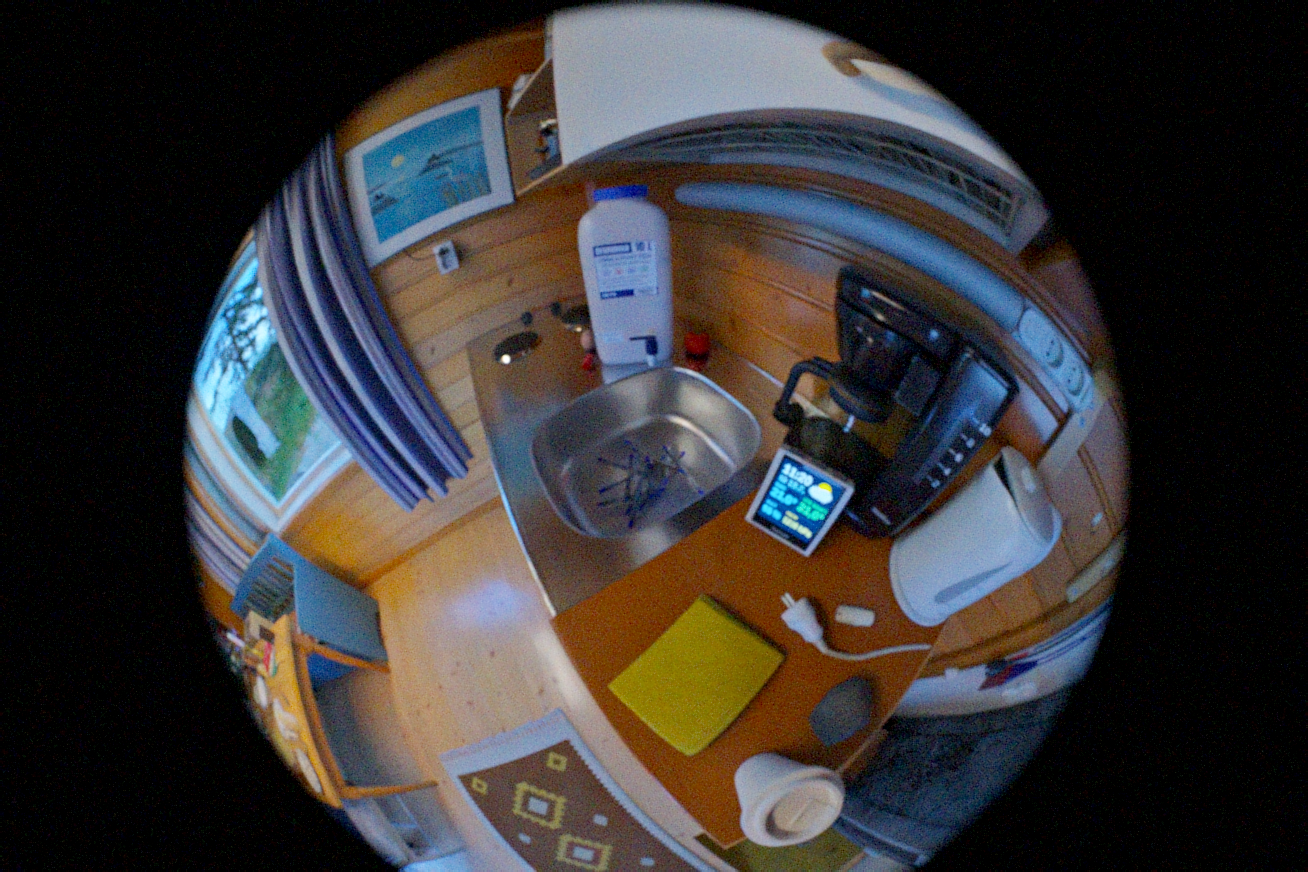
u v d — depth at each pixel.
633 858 0.414
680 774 0.212
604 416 0.665
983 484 0.178
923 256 0.183
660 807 0.618
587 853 0.418
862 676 0.256
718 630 0.302
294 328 0.311
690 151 0.317
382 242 0.418
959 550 0.206
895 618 0.293
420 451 0.965
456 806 0.464
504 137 0.385
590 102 0.140
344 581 1.017
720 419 0.634
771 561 0.370
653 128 0.139
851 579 0.340
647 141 0.244
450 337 0.829
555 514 0.431
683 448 0.694
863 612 0.293
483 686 0.928
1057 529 0.096
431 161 0.315
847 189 0.232
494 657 1.019
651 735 0.246
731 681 0.267
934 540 0.253
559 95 0.145
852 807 0.297
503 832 0.427
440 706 0.825
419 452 0.955
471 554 1.329
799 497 0.339
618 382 0.626
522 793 0.613
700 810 0.176
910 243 0.185
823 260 0.358
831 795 0.104
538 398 0.606
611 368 0.655
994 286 0.116
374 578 1.171
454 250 0.618
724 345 0.697
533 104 0.248
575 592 0.358
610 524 0.583
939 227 0.156
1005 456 0.162
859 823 0.207
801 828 0.088
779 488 0.352
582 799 0.631
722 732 0.243
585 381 0.630
